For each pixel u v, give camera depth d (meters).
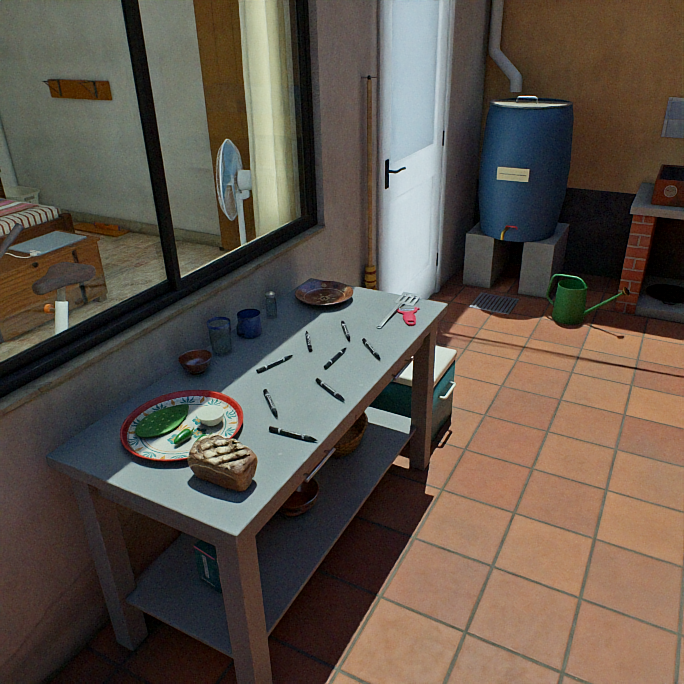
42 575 1.768
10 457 1.596
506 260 4.715
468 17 3.862
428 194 3.887
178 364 2.103
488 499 2.530
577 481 2.613
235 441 1.498
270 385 1.906
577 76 4.109
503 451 2.801
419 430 2.611
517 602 2.090
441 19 3.504
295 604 2.104
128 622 1.910
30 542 1.707
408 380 2.723
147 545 2.152
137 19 1.719
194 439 1.666
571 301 3.834
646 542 2.308
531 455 2.771
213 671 1.896
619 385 3.262
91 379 1.781
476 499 2.532
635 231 3.778
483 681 1.848
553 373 3.384
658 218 4.236
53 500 1.748
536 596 2.109
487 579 2.177
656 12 3.766
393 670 1.885
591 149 4.254
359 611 2.073
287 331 2.226
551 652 1.925
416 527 2.403
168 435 1.685
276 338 2.181
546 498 2.527
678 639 1.954
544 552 2.278
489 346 3.670
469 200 4.656
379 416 2.684
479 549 2.298
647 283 4.288
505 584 2.156
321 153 2.650
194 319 2.129
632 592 2.114
